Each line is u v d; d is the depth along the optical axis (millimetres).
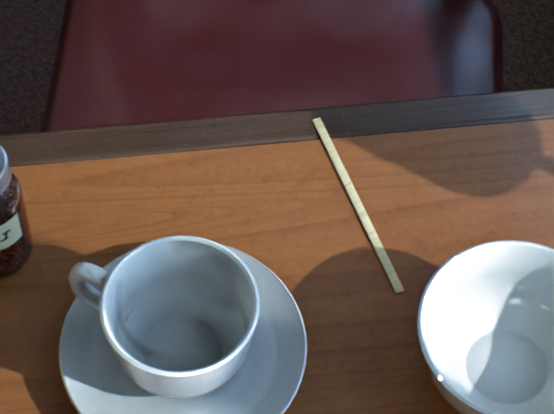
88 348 882
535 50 1991
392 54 1394
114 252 934
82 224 945
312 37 1403
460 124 994
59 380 885
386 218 951
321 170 971
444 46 1399
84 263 852
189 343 882
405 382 889
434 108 999
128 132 984
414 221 951
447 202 959
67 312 910
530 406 868
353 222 949
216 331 887
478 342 893
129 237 940
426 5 1427
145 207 952
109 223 945
